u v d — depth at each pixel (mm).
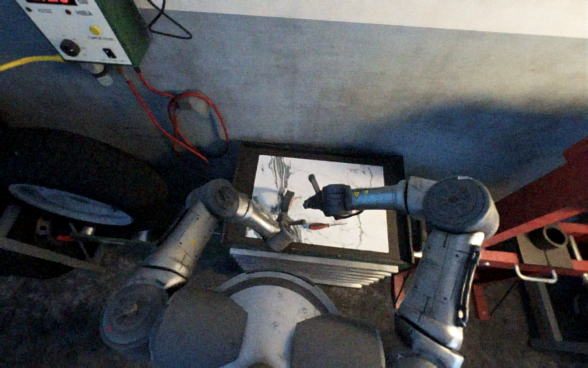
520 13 624
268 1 664
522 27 651
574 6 600
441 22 662
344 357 323
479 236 367
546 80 770
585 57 698
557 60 714
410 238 955
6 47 887
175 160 1441
